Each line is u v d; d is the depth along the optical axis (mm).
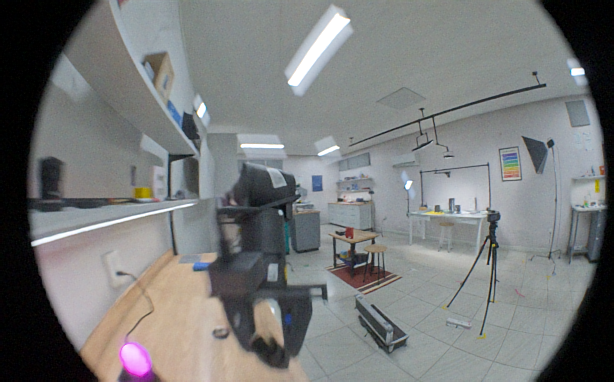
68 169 140
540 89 959
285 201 227
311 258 3497
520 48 621
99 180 303
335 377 817
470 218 2444
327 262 3245
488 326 811
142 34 326
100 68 124
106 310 193
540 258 1223
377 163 5601
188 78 1257
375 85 2217
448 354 752
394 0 805
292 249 4129
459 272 2014
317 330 1404
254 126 3612
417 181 4275
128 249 460
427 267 2467
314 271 2862
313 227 3972
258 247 189
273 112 3029
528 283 968
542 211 1432
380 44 1389
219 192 3073
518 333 480
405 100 2560
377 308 1495
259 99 2498
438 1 669
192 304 485
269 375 250
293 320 169
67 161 133
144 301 394
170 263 817
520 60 781
